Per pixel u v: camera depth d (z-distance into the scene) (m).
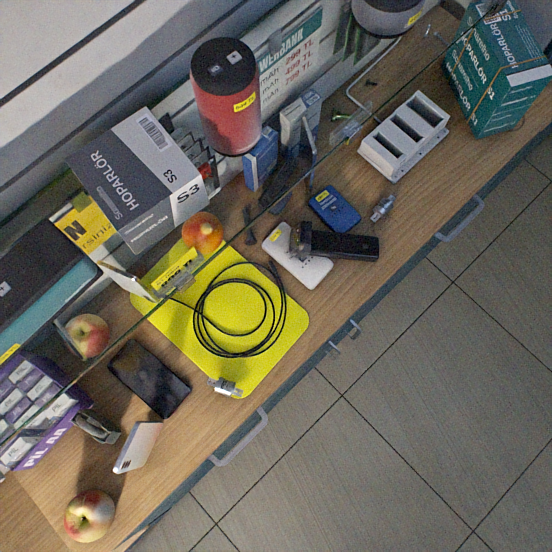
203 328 0.938
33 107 0.531
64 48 0.506
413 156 1.022
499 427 1.726
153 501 0.858
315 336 0.934
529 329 1.820
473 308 1.844
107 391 0.911
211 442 0.884
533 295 1.855
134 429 0.736
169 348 0.931
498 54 0.900
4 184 0.589
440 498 1.667
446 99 1.073
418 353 1.800
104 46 0.540
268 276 0.968
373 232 0.990
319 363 1.795
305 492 1.676
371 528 1.643
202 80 0.509
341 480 1.685
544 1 1.003
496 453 1.703
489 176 1.021
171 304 0.951
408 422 1.735
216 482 1.688
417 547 1.626
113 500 0.860
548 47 1.071
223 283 0.958
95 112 0.602
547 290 1.860
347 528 1.644
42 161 0.598
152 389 0.901
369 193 1.014
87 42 0.523
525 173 1.994
